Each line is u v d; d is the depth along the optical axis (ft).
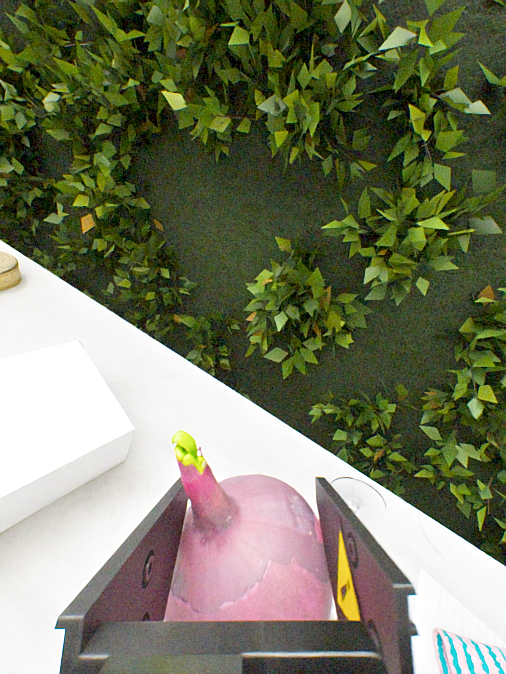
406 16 1.223
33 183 2.506
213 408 1.279
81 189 1.994
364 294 1.815
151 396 1.230
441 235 1.385
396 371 1.945
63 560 0.758
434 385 1.868
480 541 2.251
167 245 2.379
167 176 2.091
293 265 1.852
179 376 1.364
